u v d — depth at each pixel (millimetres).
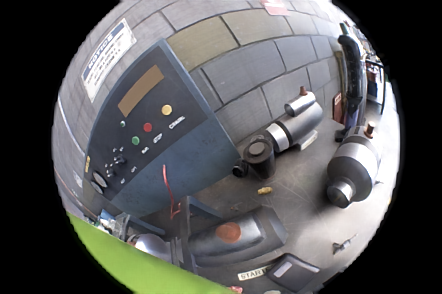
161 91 225
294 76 447
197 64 338
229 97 436
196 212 237
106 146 224
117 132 225
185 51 298
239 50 341
